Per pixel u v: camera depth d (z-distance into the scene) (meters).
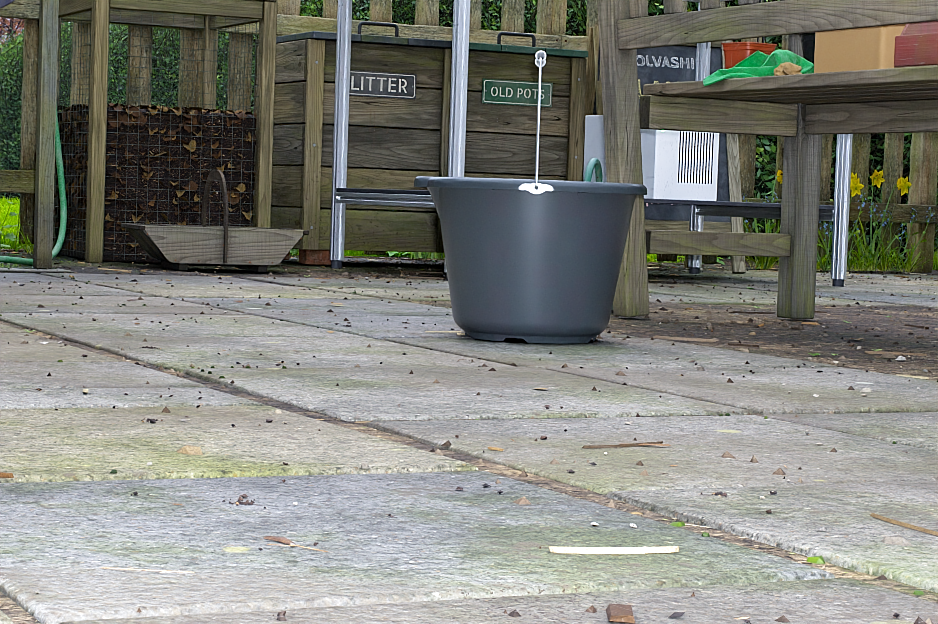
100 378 2.302
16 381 2.234
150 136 5.731
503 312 3.102
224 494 1.471
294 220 6.141
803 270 4.074
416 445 1.838
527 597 1.130
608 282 3.148
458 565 1.216
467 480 1.593
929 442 1.961
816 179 4.073
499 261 3.088
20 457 1.621
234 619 1.045
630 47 3.819
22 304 3.628
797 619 1.095
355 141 6.147
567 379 2.494
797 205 4.058
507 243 3.078
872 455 1.848
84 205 5.778
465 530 1.348
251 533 1.305
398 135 6.206
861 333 3.720
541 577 1.187
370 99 6.159
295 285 4.824
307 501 1.452
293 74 6.158
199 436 1.805
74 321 3.248
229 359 2.633
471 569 1.205
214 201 5.824
